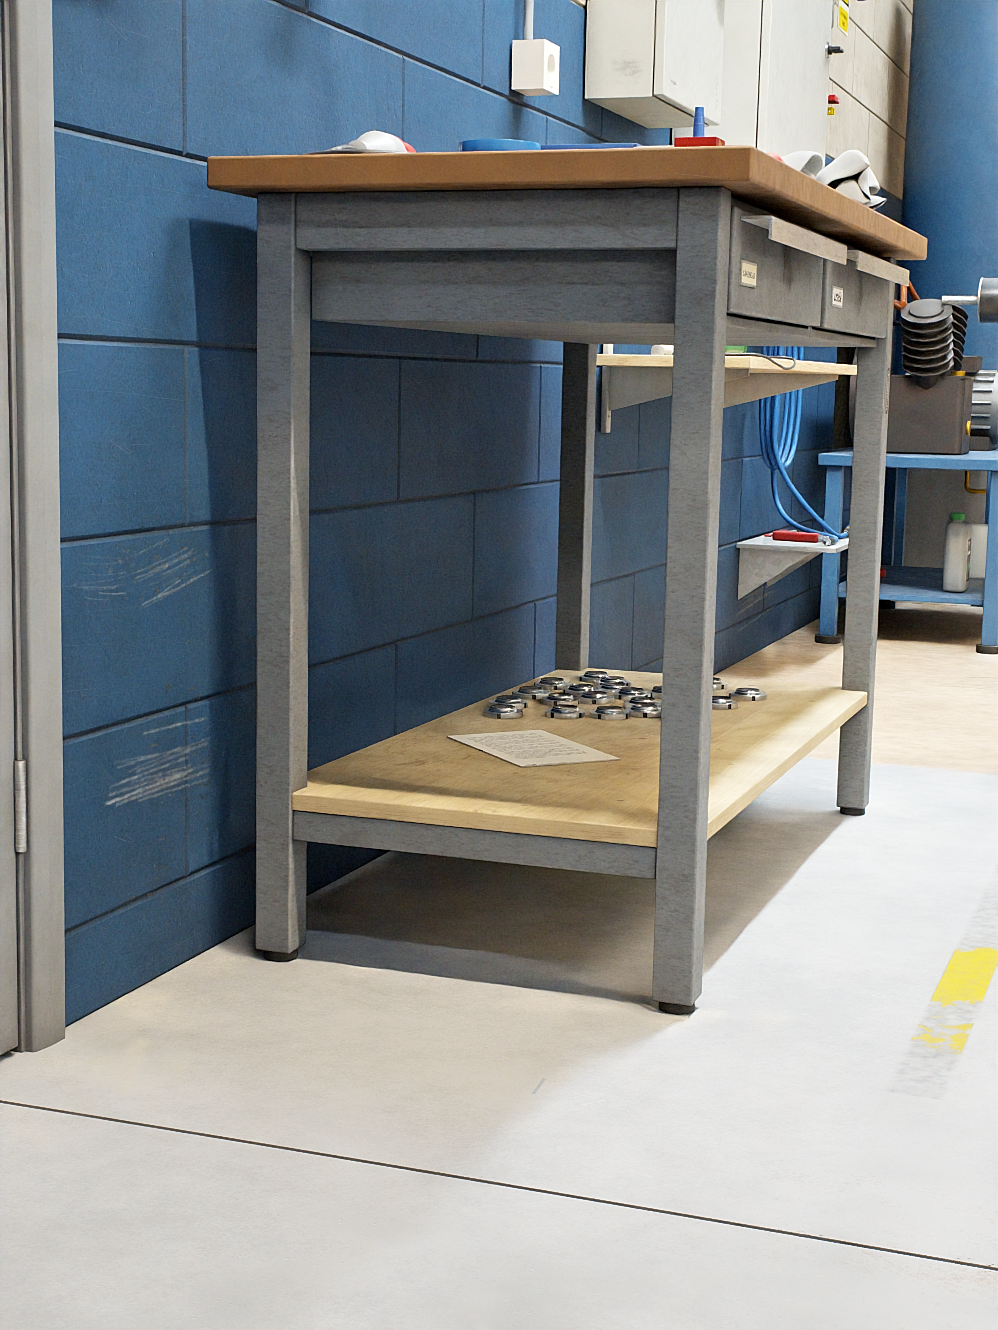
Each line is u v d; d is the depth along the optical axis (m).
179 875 2.220
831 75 5.366
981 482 6.874
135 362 2.055
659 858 2.082
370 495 2.647
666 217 1.997
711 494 2.018
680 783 2.063
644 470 3.911
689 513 2.023
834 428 5.186
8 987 1.915
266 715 2.221
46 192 1.856
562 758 2.456
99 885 2.059
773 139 3.895
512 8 3.028
